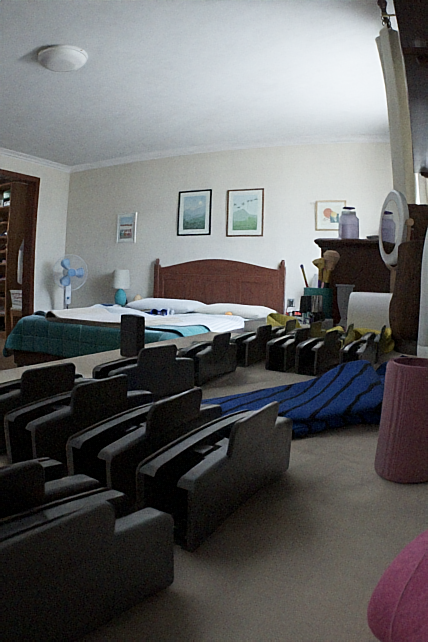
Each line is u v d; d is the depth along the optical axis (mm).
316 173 4064
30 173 4828
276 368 509
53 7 1804
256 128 3907
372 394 301
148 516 116
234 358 493
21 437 204
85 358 540
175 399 198
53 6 1794
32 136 4024
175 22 2070
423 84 744
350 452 251
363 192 3876
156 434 189
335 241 1193
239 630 103
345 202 3943
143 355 337
